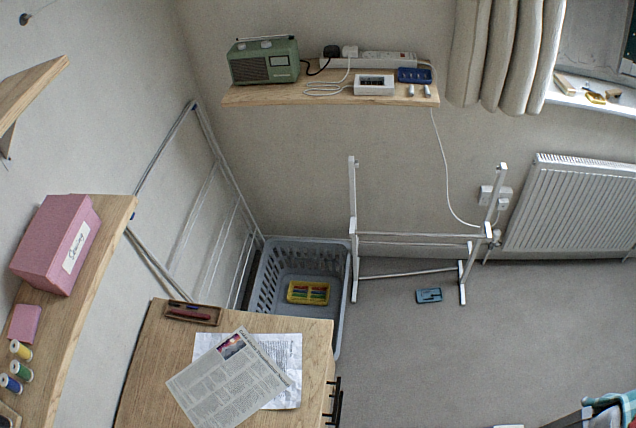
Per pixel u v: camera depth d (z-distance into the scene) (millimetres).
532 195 1396
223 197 1624
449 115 1272
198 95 1320
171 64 1101
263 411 803
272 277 1924
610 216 1409
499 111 1217
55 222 538
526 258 1823
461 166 1442
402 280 1843
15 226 535
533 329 1558
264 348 917
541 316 1595
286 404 808
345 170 1547
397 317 1712
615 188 1272
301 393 830
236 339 938
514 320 1610
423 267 1880
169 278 1173
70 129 688
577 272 1718
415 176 1519
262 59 1010
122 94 870
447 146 1378
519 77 941
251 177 1648
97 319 790
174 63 1118
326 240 1742
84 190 756
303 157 1522
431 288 1781
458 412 1359
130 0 816
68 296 518
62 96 644
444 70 1141
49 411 379
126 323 916
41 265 476
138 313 981
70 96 671
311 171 1576
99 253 580
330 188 1638
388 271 1887
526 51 869
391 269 1893
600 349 1394
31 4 477
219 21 1099
